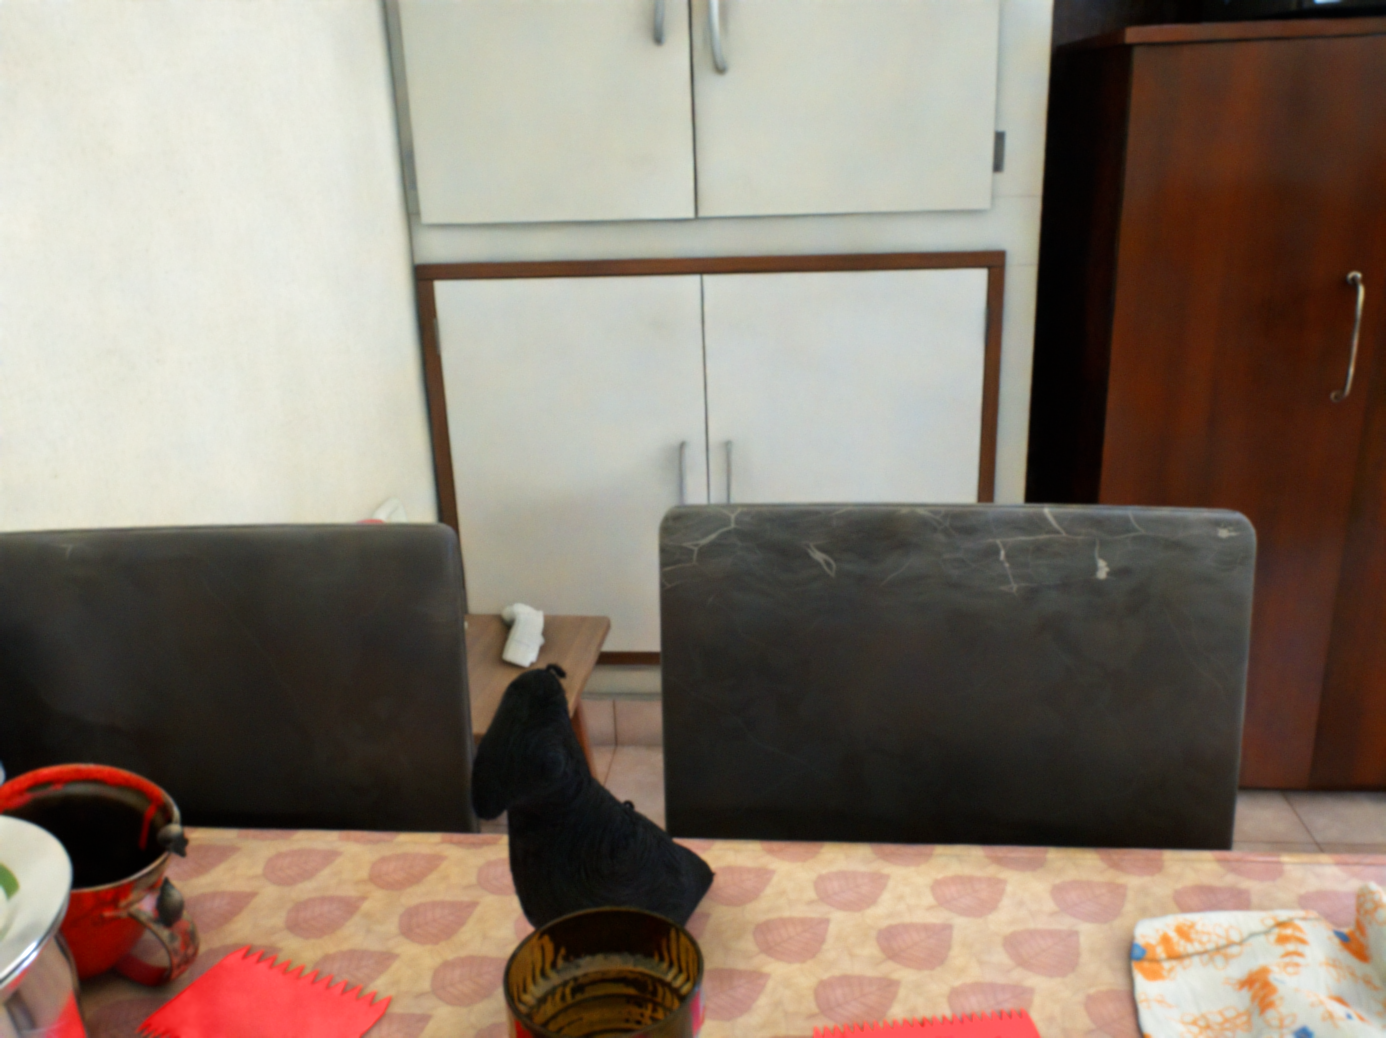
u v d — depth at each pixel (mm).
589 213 2055
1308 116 1759
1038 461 2603
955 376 2101
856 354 2104
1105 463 1968
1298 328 1857
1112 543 786
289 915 701
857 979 634
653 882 583
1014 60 1942
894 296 2066
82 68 1173
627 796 2212
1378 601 2003
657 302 2106
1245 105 1766
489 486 2247
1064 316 2260
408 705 818
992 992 621
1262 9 1855
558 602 2312
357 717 822
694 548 821
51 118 1125
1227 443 1929
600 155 2021
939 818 837
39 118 1108
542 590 2307
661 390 2157
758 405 2150
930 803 835
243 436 1503
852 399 2131
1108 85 1920
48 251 1120
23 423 1085
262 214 1556
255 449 1535
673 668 837
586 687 2386
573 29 1961
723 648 831
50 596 815
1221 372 1895
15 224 1074
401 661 813
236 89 1487
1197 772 802
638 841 580
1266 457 1928
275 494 1592
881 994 622
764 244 2073
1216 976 621
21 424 1082
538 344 2149
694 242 2083
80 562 814
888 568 809
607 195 2041
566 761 530
